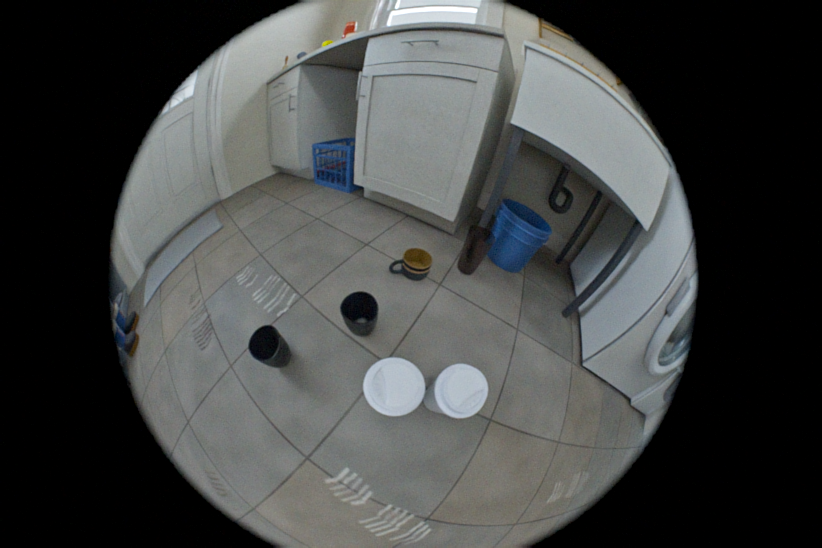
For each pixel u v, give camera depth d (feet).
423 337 1.521
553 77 0.421
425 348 1.456
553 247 3.029
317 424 0.923
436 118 1.488
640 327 0.612
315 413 0.975
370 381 0.775
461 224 2.898
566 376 1.306
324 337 1.382
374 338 1.454
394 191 2.400
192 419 0.432
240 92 1.280
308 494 0.494
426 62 0.977
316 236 2.194
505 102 1.522
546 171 2.305
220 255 1.727
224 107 1.241
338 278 1.804
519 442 0.902
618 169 0.561
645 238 0.664
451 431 1.012
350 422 0.987
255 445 0.636
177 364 0.672
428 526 0.392
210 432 0.481
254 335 0.961
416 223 2.684
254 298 1.466
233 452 0.484
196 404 0.570
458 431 1.012
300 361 1.207
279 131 2.687
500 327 1.677
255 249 1.901
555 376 1.317
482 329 1.640
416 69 1.089
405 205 2.758
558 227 2.767
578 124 0.620
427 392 1.071
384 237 2.345
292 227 2.271
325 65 1.637
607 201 1.698
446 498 0.606
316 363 1.228
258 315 1.365
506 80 1.044
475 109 1.203
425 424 1.044
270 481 0.456
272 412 0.878
